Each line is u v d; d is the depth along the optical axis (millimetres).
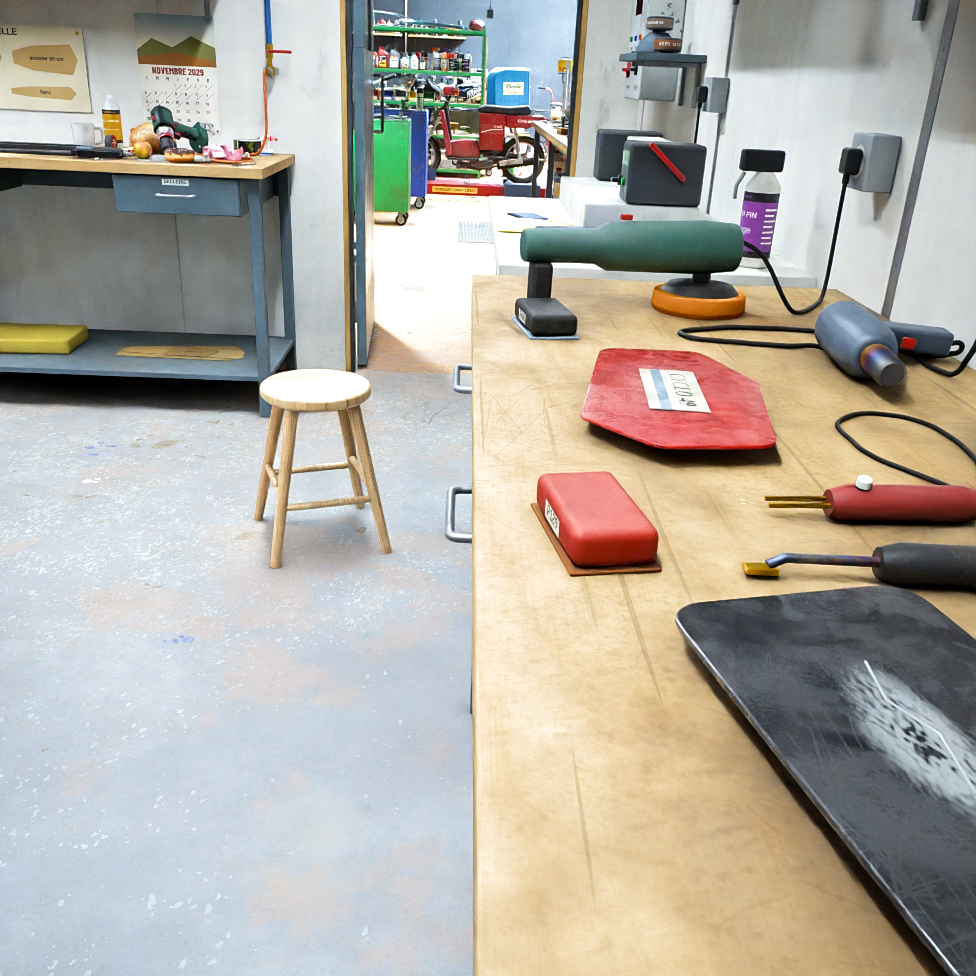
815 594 603
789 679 515
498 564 670
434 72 11510
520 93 13511
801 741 466
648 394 971
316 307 4031
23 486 2906
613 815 445
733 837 436
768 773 478
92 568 2458
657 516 757
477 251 7179
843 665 530
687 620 567
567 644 579
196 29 3587
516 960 370
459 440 3441
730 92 2413
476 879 409
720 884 410
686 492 804
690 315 1402
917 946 384
